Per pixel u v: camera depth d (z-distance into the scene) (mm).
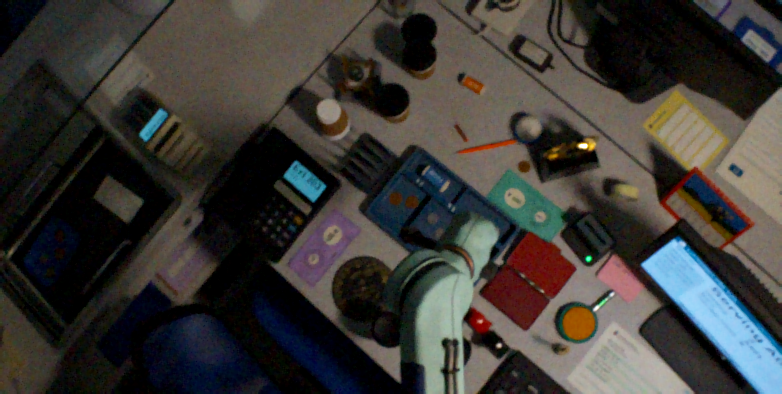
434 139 1653
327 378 1889
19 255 1771
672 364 1514
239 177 1614
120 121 1715
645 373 1530
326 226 1646
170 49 1730
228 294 2334
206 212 1681
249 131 1677
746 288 1192
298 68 1689
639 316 1550
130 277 1665
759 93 1335
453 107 1660
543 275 1566
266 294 1935
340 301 1616
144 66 1729
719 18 1622
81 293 1738
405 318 951
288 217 1615
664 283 1425
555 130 1629
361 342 1600
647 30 1393
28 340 1656
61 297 1742
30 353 1650
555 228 1596
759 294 1218
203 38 1725
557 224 1597
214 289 2338
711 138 1591
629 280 1555
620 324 1552
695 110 1604
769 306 1213
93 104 1729
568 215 1597
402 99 1563
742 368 1385
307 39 1698
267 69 1696
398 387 1861
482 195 1597
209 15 1733
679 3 1291
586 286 1571
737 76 1316
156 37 1739
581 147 1503
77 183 1783
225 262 2347
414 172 1642
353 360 1880
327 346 1894
